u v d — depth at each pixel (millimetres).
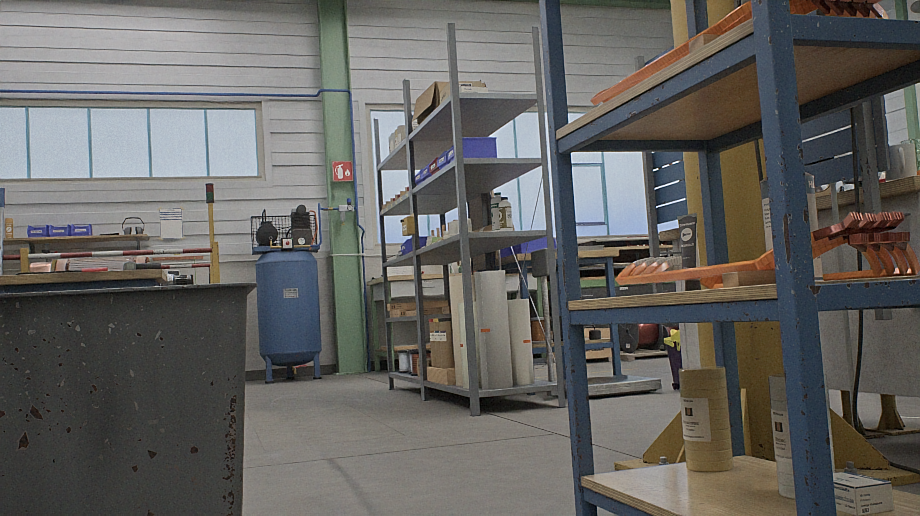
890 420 2880
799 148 1070
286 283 7429
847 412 2844
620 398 4463
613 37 9370
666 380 5322
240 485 986
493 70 8921
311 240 7716
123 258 5429
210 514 970
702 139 1831
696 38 1254
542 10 1773
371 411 4600
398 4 8677
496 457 2885
